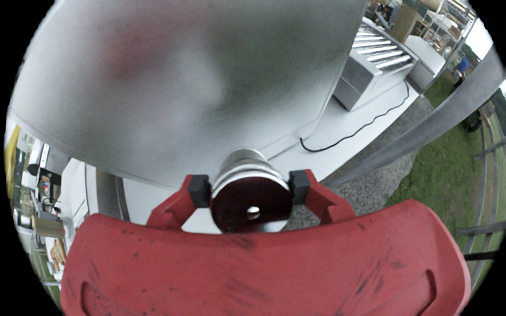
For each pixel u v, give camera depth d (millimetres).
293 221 1102
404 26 338
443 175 1047
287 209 81
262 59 119
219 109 149
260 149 309
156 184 199
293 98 204
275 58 125
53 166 923
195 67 94
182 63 85
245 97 154
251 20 80
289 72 152
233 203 75
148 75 76
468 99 55
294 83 174
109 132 85
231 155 128
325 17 97
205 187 89
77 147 65
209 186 94
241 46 98
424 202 989
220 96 135
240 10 70
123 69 59
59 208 290
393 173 1165
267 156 372
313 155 405
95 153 86
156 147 139
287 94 188
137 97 83
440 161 1117
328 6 85
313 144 417
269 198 77
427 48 534
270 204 78
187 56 83
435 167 1111
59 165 1105
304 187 81
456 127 1297
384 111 452
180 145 161
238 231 78
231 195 73
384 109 456
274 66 134
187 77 98
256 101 170
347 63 335
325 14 93
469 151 1057
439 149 1191
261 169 79
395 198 1053
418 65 461
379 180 1157
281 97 188
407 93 493
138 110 92
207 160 228
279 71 143
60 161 1154
